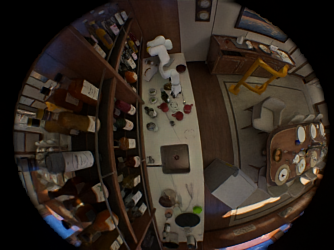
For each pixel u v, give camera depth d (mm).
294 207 1090
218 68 1736
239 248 893
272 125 1349
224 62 1530
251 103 1889
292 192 951
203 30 1122
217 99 1983
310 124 966
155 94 1149
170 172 1107
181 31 1172
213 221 1693
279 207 1456
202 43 1451
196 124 1064
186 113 1077
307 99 1622
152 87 1164
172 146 1236
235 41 1169
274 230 835
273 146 1077
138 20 596
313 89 1563
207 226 1688
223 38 1119
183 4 611
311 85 1588
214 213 1723
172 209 988
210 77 2050
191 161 1030
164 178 1039
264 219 1337
